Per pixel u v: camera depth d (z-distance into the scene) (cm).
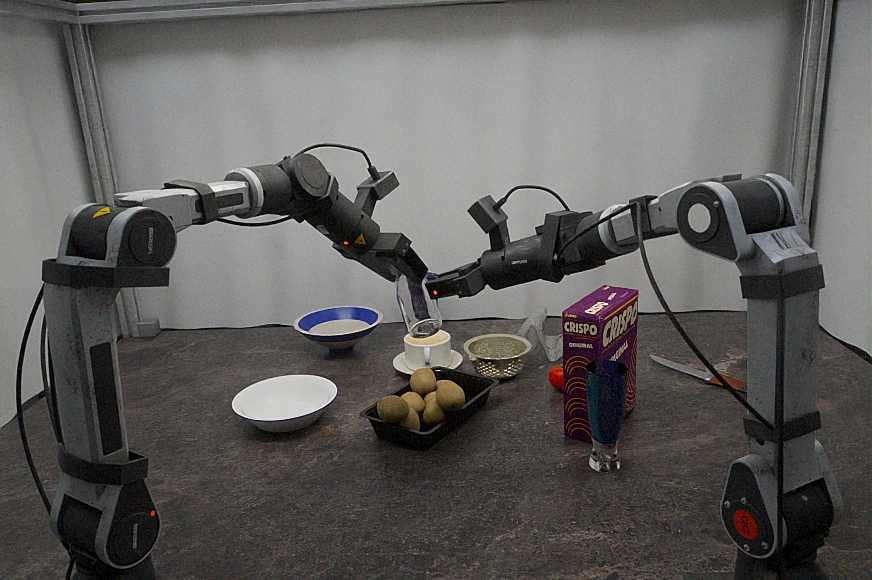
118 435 64.5
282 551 84.6
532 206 156.4
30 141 134.5
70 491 66.1
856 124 132.7
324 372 138.0
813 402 60.7
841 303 139.8
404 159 154.2
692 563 78.8
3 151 126.4
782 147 151.2
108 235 61.6
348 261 162.0
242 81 151.8
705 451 101.9
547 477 97.4
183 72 151.0
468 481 97.4
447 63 148.4
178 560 83.9
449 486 96.4
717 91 147.7
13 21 131.6
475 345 135.3
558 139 152.2
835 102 139.6
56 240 142.2
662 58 146.6
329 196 83.7
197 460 106.9
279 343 155.4
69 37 144.7
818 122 143.6
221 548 85.7
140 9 143.3
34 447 113.7
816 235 150.5
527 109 149.8
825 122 144.4
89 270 59.5
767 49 144.5
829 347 137.2
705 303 162.2
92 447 62.7
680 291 160.6
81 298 59.9
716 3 142.5
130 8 143.1
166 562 83.7
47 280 60.9
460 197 156.5
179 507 94.8
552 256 84.4
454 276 90.8
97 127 150.0
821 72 140.7
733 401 116.9
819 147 147.9
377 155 153.9
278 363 143.8
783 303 55.7
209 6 142.6
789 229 60.4
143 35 149.1
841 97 137.3
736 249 57.9
